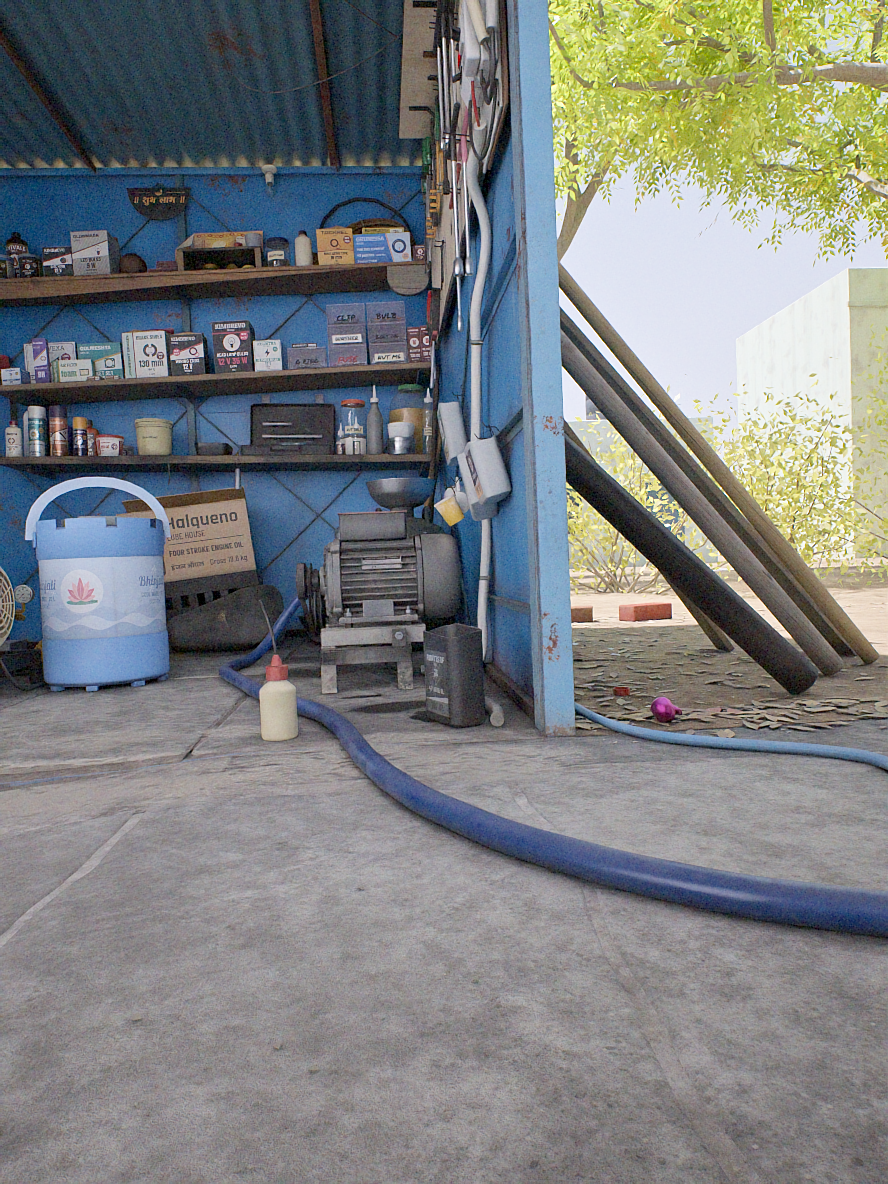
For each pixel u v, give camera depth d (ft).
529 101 4.145
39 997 1.813
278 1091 1.449
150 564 6.979
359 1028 1.636
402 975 1.841
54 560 6.669
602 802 3.073
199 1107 1.415
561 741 4.123
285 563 11.342
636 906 2.150
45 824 3.260
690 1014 1.636
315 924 2.124
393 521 6.229
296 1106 1.407
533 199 4.160
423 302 11.391
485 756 3.865
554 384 4.193
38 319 11.005
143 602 6.893
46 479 11.068
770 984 1.737
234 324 10.232
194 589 9.922
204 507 9.979
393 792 3.149
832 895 1.945
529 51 4.139
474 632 4.575
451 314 8.884
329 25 8.381
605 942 1.974
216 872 2.522
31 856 2.864
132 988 1.834
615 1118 1.343
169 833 2.928
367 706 5.386
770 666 5.066
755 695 5.195
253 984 1.829
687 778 3.352
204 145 10.587
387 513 6.224
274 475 11.298
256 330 11.228
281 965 1.911
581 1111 1.364
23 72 8.748
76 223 11.010
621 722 4.479
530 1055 1.524
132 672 6.792
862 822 2.728
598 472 4.922
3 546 11.049
